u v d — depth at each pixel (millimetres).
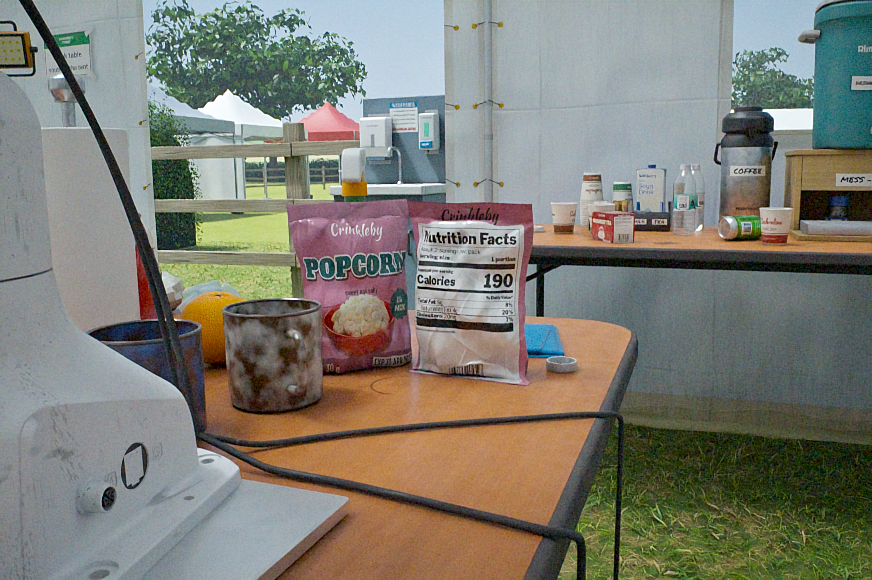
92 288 651
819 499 2060
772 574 1682
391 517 417
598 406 608
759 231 1958
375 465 492
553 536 393
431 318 697
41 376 316
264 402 595
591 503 2031
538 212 2736
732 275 2541
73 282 643
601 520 1974
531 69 2663
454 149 2806
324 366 708
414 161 4240
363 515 420
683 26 2467
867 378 2443
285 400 598
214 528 381
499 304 677
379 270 723
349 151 923
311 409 610
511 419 569
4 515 290
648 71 2531
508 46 2678
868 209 2265
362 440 538
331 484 457
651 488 2167
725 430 2612
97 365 353
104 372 356
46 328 323
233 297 747
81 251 643
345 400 634
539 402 621
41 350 319
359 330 712
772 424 2570
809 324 2480
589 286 2715
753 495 2100
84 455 332
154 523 367
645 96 2547
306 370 573
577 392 647
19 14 3422
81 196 637
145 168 3306
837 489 2121
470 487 456
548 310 2781
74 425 325
